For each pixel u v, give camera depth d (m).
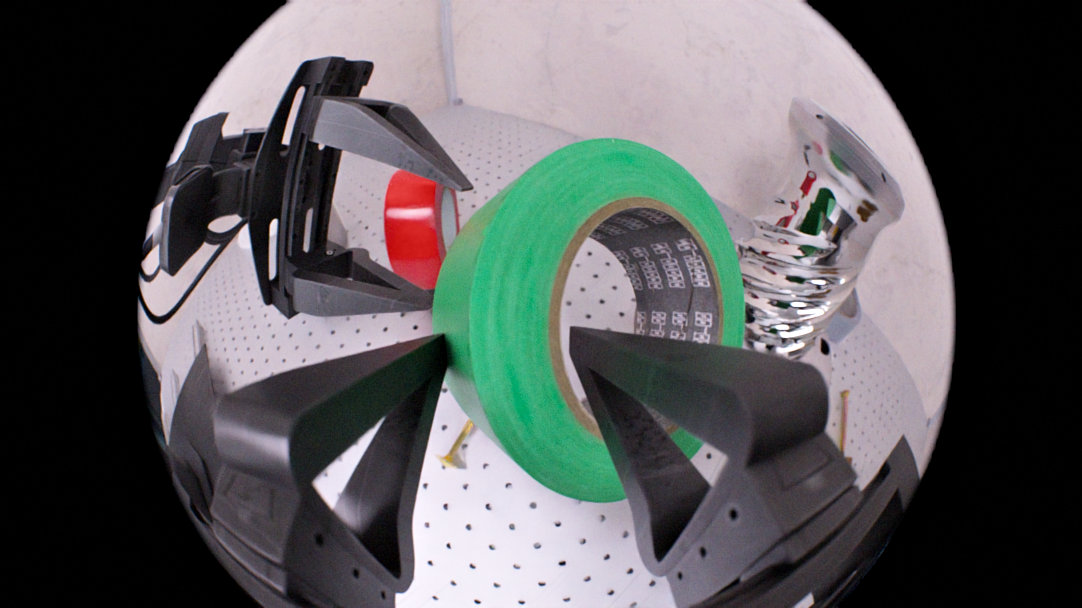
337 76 0.099
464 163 0.518
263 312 0.340
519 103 0.608
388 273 0.156
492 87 0.614
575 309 0.351
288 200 0.121
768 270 0.214
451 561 0.209
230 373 0.282
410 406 0.079
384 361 0.061
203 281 0.378
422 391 0.083
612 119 0.511
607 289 0.367
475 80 0.624
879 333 0.340
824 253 0.158
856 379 0.296
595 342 0.085
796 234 0.173
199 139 0.064
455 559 0.210
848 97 0.174
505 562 0.212
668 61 0.363
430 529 0.224
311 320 0.335
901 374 0.289
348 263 0.169
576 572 0.208
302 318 0.336
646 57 0.379
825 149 0.116
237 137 0.113
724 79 0.327
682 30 0.302
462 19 0.490
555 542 0.224
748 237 0.435
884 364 0.305
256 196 0.110
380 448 0.068
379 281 0.151
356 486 0.058
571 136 0.582
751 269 0.233
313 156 0.137
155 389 0.488
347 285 0.135
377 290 0.140
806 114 0.119
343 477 0.240
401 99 0.597
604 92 0.478
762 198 0.421
